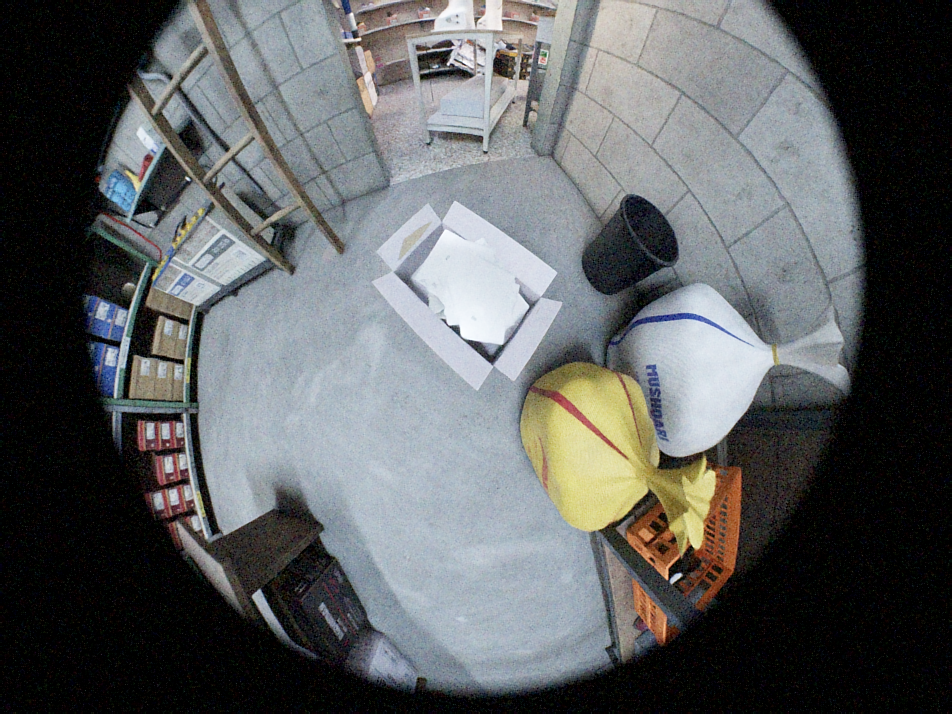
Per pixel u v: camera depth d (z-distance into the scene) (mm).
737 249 211
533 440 358
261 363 499
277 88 263
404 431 467
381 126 1192
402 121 1200
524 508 357
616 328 587
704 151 231
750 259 174
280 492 274
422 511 351
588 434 227
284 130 396
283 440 385
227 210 306
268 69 195
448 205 802
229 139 259
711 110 157
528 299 600
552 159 966
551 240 732
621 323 594
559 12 331
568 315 612
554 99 657
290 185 395
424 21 1251
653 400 280
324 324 591
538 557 254
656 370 290
